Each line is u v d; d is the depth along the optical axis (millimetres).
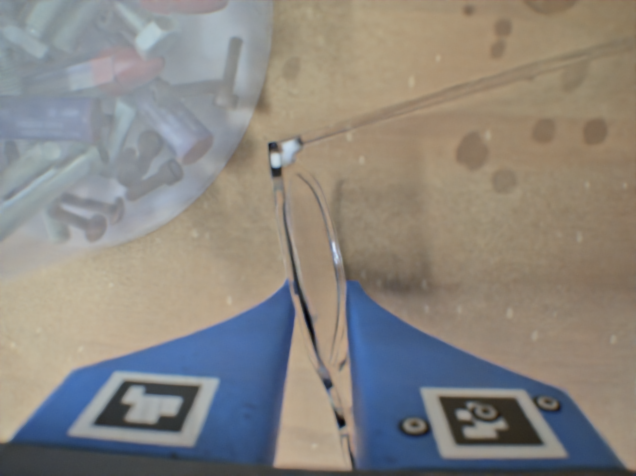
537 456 67
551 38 146
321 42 162
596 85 145
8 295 208
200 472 54
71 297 199
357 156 165
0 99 140
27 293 205
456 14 151
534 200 154
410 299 167
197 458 65
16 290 206
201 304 186
